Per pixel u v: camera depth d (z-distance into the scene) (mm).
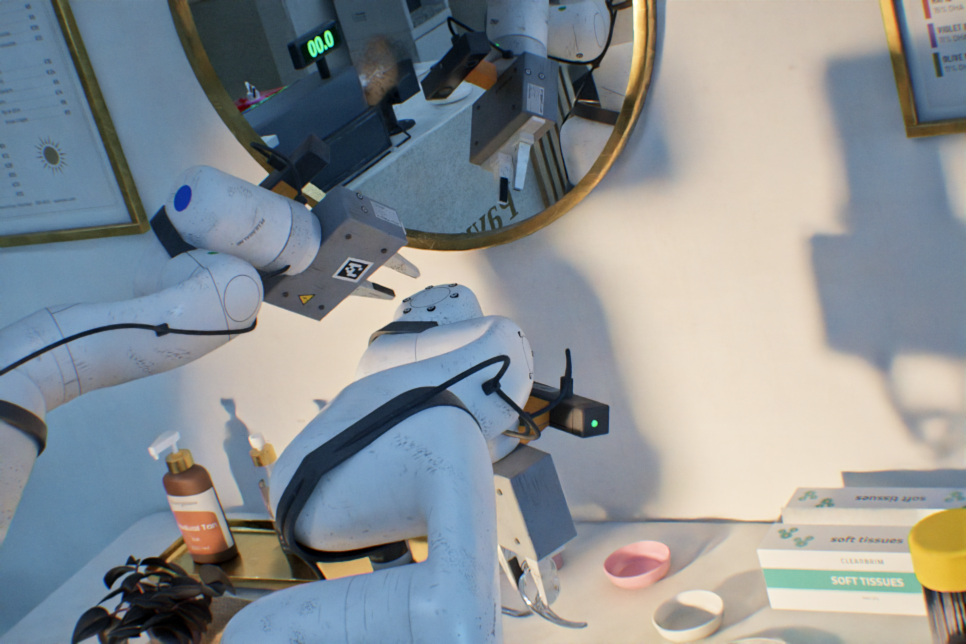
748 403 1865
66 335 1525
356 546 1134
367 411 1178
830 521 1729
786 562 1716
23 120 2199
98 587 2232
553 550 1481
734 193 1759
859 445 1820
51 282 2321
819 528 1729
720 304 1826
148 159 2133
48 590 2639
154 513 2432
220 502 2353
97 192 2192
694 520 1972
